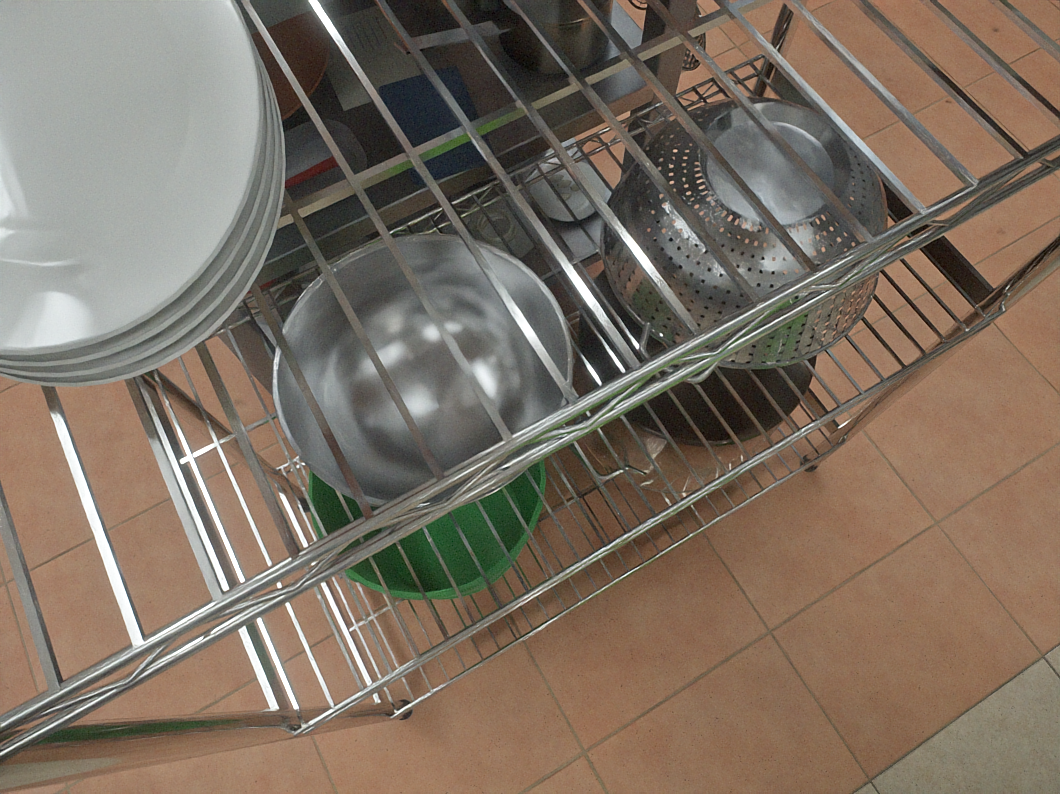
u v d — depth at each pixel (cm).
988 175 28.1
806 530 119.4
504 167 86.1
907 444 124.7
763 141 64.9
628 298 70.6
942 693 110.0
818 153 64.4
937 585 115.9
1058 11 161.8
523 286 61.7
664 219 64.1
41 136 25.2
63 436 24.5
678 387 87.8
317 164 82.6
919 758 106.8
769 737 108.0
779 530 119.4
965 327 70.3
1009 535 118.7
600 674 111.5
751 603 115.4
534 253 116.2
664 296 26.4
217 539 66.0
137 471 124.4
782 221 61.8
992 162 146.6
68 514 121.7
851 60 30.3
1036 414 126.5
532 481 65.1
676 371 28.1
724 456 90.2
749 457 65.7
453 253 62.8
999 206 142.6
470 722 109.2
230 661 112.8
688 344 25.6
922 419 126.4
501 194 76.7
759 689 110.5
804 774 106.1
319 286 60.3
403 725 109.1
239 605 23.8
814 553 118.0
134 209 24.0
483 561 101.7
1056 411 126.6
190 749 40.7
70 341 21.5
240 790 106.2
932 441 124.8
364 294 64.2
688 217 27.5
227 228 22.9
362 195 28.0
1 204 24.2
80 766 31.0
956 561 117.3
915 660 111.8
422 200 83.3
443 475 23.8
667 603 115.3
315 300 60.6
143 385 69.2
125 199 24.2
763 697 110.1
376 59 89.1
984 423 126.0
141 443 126.3
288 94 83.2
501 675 111.6
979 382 128.8
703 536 119.2
